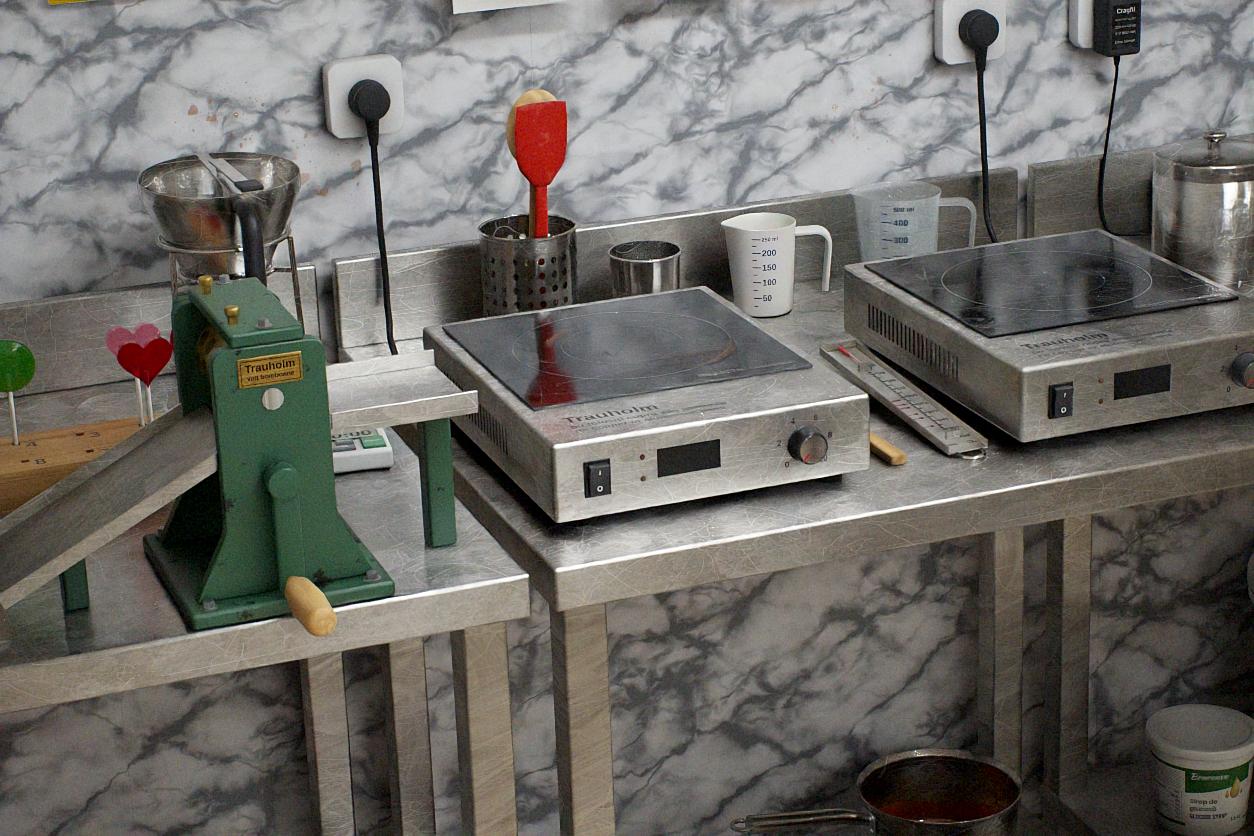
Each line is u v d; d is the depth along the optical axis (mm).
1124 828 3263
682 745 3239
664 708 3215
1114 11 3080
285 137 2845
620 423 2385
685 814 3269
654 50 2964
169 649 2198
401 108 2852
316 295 2865
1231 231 2868
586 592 2319
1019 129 3155
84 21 2736
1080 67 3160
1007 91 3135
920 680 3333
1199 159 2869
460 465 2547
